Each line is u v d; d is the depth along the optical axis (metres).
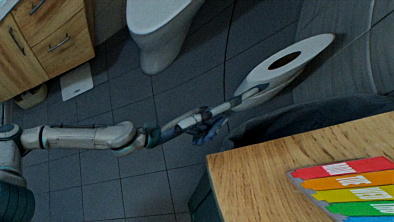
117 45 1.799
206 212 0.850
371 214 0.511
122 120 1.628
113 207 1.517
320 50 1.112
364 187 0.520
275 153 0.580
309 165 0.560
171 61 1.513
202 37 1.498
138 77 1.638
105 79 1.786
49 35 1.384
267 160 0.580
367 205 0.514
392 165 0.521
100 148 0.575
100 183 1.607
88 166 1.690
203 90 1.403
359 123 0.562
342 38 1.142
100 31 1.808
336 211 0.519
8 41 1.411
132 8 1.272
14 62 1.551
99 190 1.599
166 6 1.173
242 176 0.586
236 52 1.393
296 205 0.549
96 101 1.784
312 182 0.534
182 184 1.328
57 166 1.843
